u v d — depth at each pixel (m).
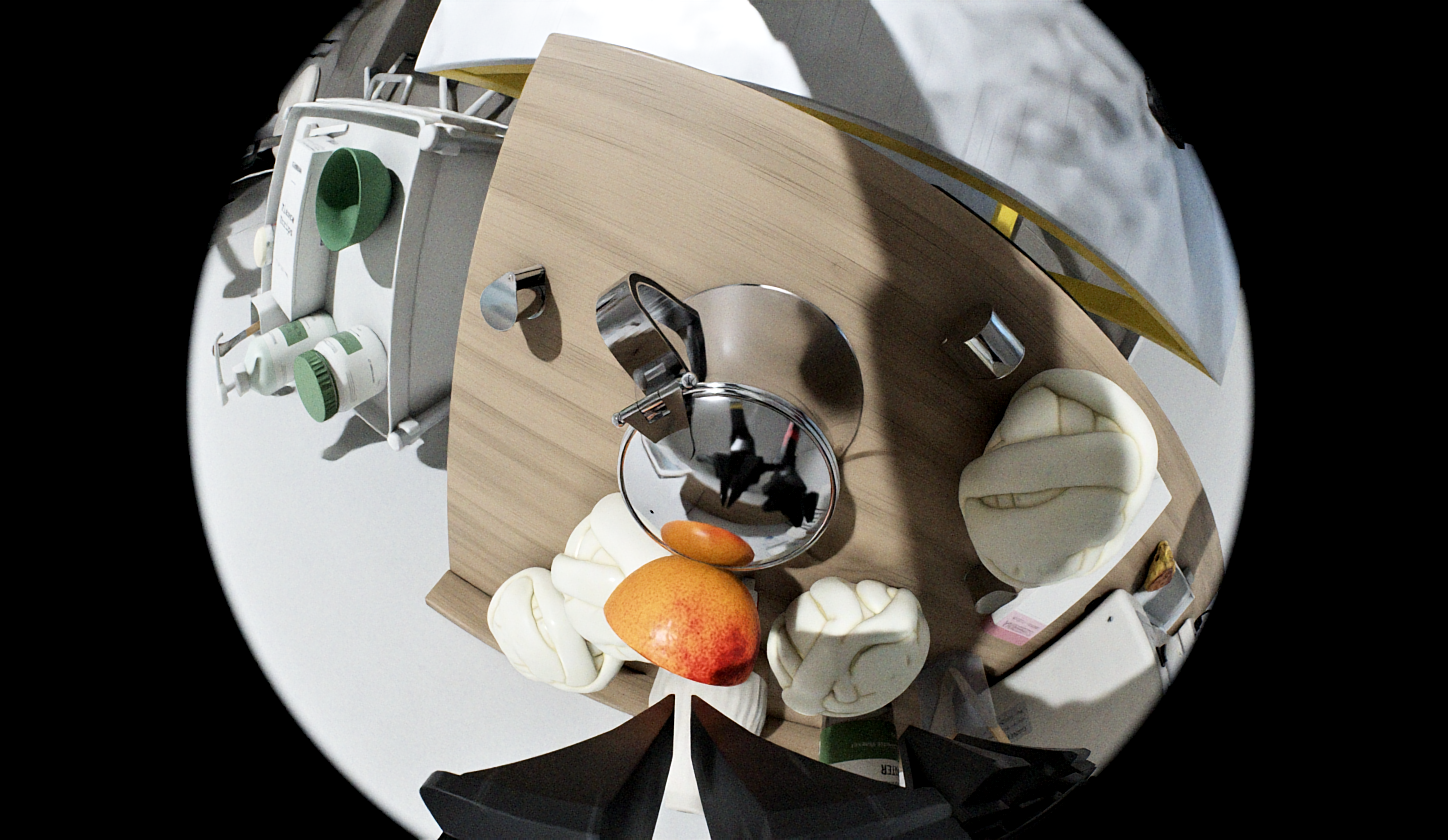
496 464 0.282
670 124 0.171
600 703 0.344
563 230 0.202
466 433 0.275
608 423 0.248
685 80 0.161
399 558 0.355
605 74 0.163
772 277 0.196
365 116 0.248
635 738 0.063
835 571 0.271
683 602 0.142
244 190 0.648
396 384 0.353
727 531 0.141
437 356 0.416
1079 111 0.146
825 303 0.197
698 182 0.182
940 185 0.607
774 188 0.178
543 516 0.296
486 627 0.340
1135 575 0.236
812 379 0.170
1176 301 0.172
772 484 0.132
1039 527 0.143
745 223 0.187
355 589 0.291
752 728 0.257
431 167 0.262
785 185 0.177
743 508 0.135
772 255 0.192
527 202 0.197
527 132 0.180
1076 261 0.847
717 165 0.177
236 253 0.464
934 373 0.202
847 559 0.264
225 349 0.213
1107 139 0.147
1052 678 0.236
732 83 0.159
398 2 0.686
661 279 0.205
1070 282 0.459
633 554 0.203
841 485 0.240
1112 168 0.155
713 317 0.189
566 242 0.204
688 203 0.187
